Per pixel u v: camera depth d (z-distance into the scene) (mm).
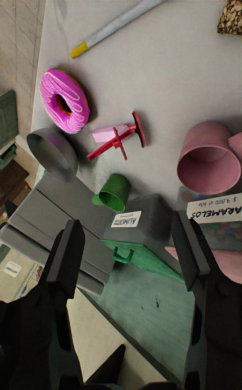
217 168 203
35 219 439
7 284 1835
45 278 66
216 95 159
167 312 388
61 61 210
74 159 328
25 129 2126
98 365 437
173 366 304
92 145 326
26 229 417
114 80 199
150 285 483
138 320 436
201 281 59
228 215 181
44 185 479
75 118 239
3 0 928
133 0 131
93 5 146
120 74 190
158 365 326
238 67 133
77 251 86
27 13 932
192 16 123
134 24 145
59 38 186
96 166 381
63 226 493
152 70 170
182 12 124
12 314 55
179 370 292
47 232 455
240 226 263
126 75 188
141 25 143
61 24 173
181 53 146
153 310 421
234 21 106
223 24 109
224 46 127
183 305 369
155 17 134
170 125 212
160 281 464
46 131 293
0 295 1760
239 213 171
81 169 428
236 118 165
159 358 333
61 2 155
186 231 75
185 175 210
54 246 80
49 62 219
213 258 65
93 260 538
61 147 295
